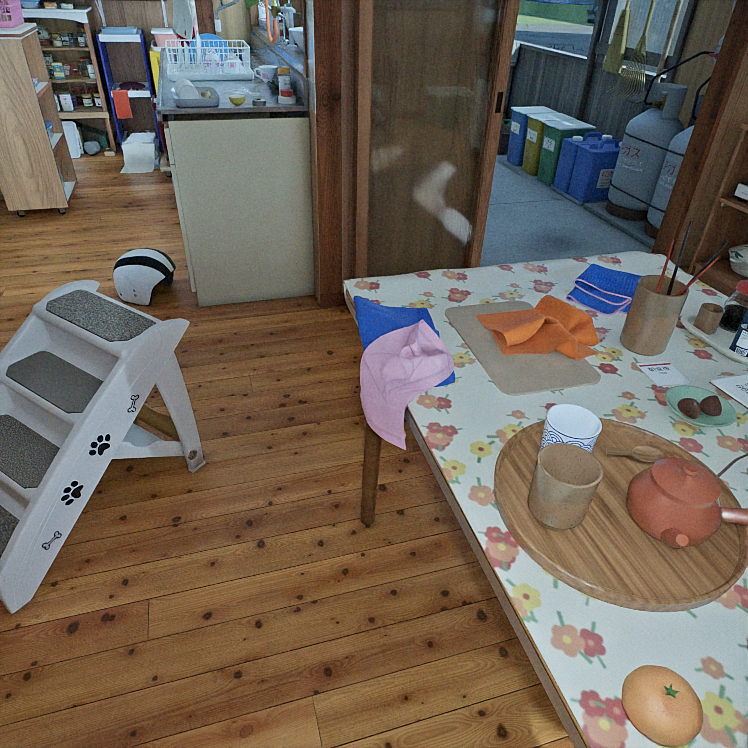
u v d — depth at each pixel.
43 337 1.536
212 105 2.102
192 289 2.449
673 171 3.036
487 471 0.758
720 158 2.693
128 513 1.561
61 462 1.284
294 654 1.258
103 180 3.862
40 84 3.207
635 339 0.994
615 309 1.130
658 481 0.638
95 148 4.301
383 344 0.979
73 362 1.496
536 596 0.608
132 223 3.258
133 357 1.352
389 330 1.008
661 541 0.648
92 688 1.186
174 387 1.507
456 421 0.841
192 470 1.688
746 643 0.573
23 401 1.474
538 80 4.741
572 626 0.582
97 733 1.118
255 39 3.272
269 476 1.691
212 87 2.434
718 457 0.796
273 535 1.518
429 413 0.853
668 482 0.634
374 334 1.005
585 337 1.013
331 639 1.289
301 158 2.264
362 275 2.418
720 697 0.530
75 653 1.244
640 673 0.504
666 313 0.948
